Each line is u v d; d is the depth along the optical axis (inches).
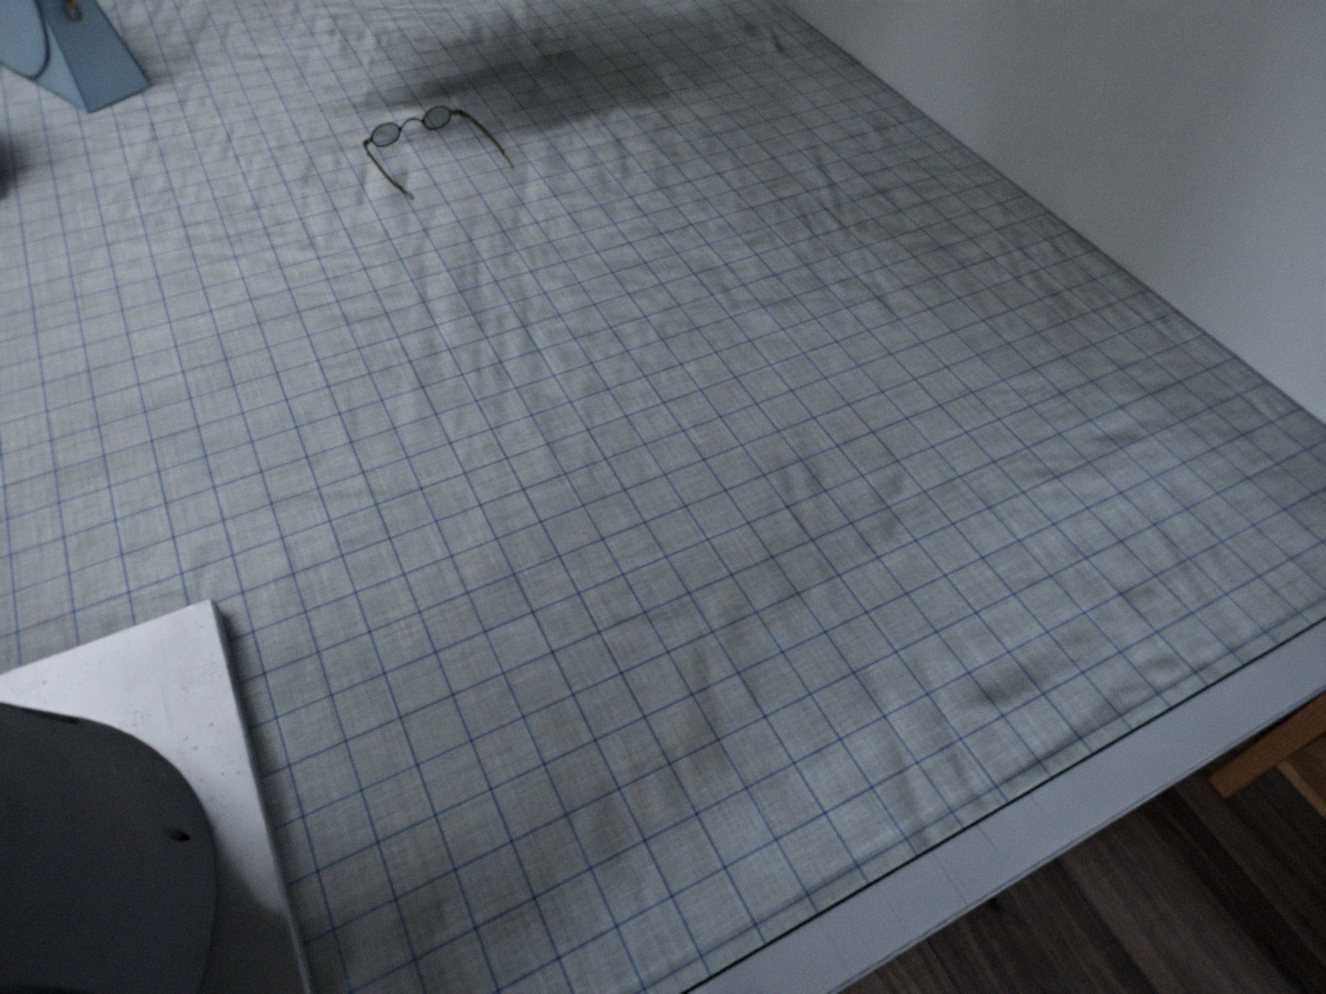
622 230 30.35
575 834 17.96
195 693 19.03
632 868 17.59
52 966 13.05
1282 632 21.36
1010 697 20.10
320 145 32.99
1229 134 25.18
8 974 12.42
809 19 40.05
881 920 17.25
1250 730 19.93
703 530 22.70
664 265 29.25
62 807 13.98
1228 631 21.33
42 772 14.02
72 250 28.82
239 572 21.52
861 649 20.74
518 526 22.61
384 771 18.64
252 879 16.77
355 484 23.28
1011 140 32.21
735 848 17.89
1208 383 26.58
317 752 18.84
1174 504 23.69
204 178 31.49
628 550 22.26
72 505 22.60
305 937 16.66
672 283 28.70
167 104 34.42
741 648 20.66
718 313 27.87
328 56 37.09
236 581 21.37
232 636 20.46
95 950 13.75
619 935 16.84
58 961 13.14
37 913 12.90
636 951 16.68
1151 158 27.57
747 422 25.05
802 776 18.84
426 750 18.94
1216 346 27.61
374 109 34.65
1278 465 24.65
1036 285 29.19
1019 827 18.43
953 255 30.04
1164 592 21.96
